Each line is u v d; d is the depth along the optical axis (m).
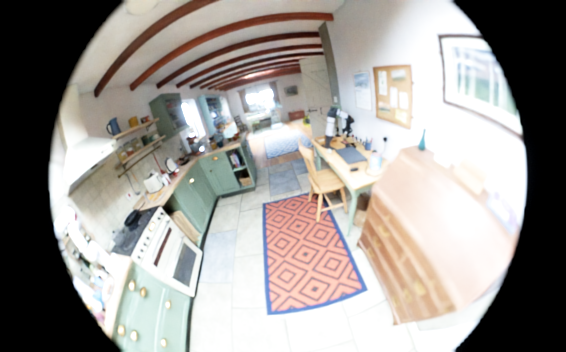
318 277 1.079
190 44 0.875
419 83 0.527
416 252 0.448
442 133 0.494
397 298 0.536
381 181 0.783
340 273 1.057
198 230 1.585
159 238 0.797
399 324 0.414
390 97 0.857
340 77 1.495
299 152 3.423
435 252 0.332
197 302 0.904
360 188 1.032
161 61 0.859
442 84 0.349
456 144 0.403
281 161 3.204
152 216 0.835
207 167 2.035
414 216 0.509
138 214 0.856
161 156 1.625
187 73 1.771
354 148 1.397
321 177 1.629
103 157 0.434
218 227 1.850
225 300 0.960
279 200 2.115
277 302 0.932
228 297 0.991
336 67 1.471
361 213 1.317
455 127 0.381
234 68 2.609
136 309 0.269
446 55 0.220
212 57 1.470
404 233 0.554
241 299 0.976
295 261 1.272
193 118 3.068
